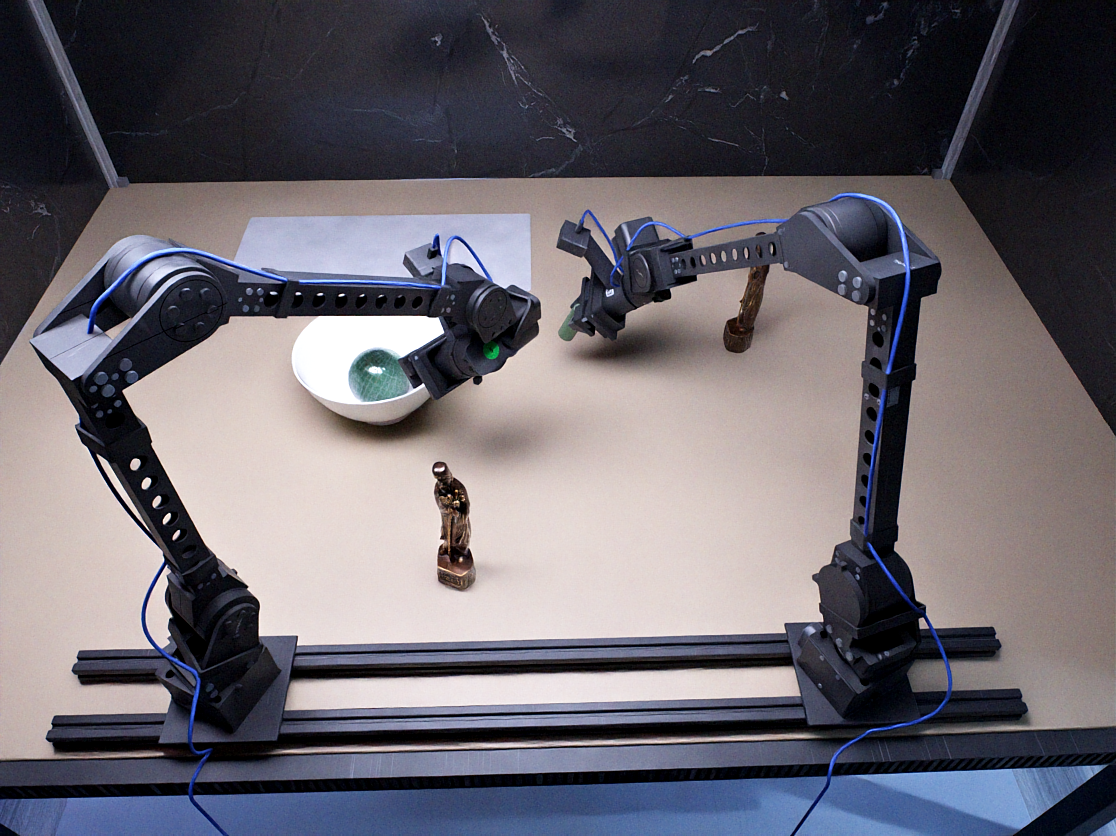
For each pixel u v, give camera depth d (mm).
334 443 1323
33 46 1545
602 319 1287
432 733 996
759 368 1450
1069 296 1461
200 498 1246
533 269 1635
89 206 1738
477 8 1587
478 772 980
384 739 997
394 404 1225
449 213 1764
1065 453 1324
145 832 1556
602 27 1622
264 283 724
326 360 1355
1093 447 1333
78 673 1030
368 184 1839
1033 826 1496
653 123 1775
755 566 1175
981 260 1672
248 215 1753
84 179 1719
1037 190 1548
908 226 1750
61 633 1092
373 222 1736
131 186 1827
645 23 1619
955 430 1355
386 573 1161
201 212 1760
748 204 1799
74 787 979
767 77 1707
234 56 1637
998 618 1122
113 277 647
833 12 1614
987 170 1720
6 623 1101
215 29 1597
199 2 1559
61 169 1635
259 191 1816
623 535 1209
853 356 1473
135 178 1827
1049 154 1508
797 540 1205
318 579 1153
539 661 1045
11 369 1431
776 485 1274
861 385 1424
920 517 1235
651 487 1269
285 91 1694
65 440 1321
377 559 1176
